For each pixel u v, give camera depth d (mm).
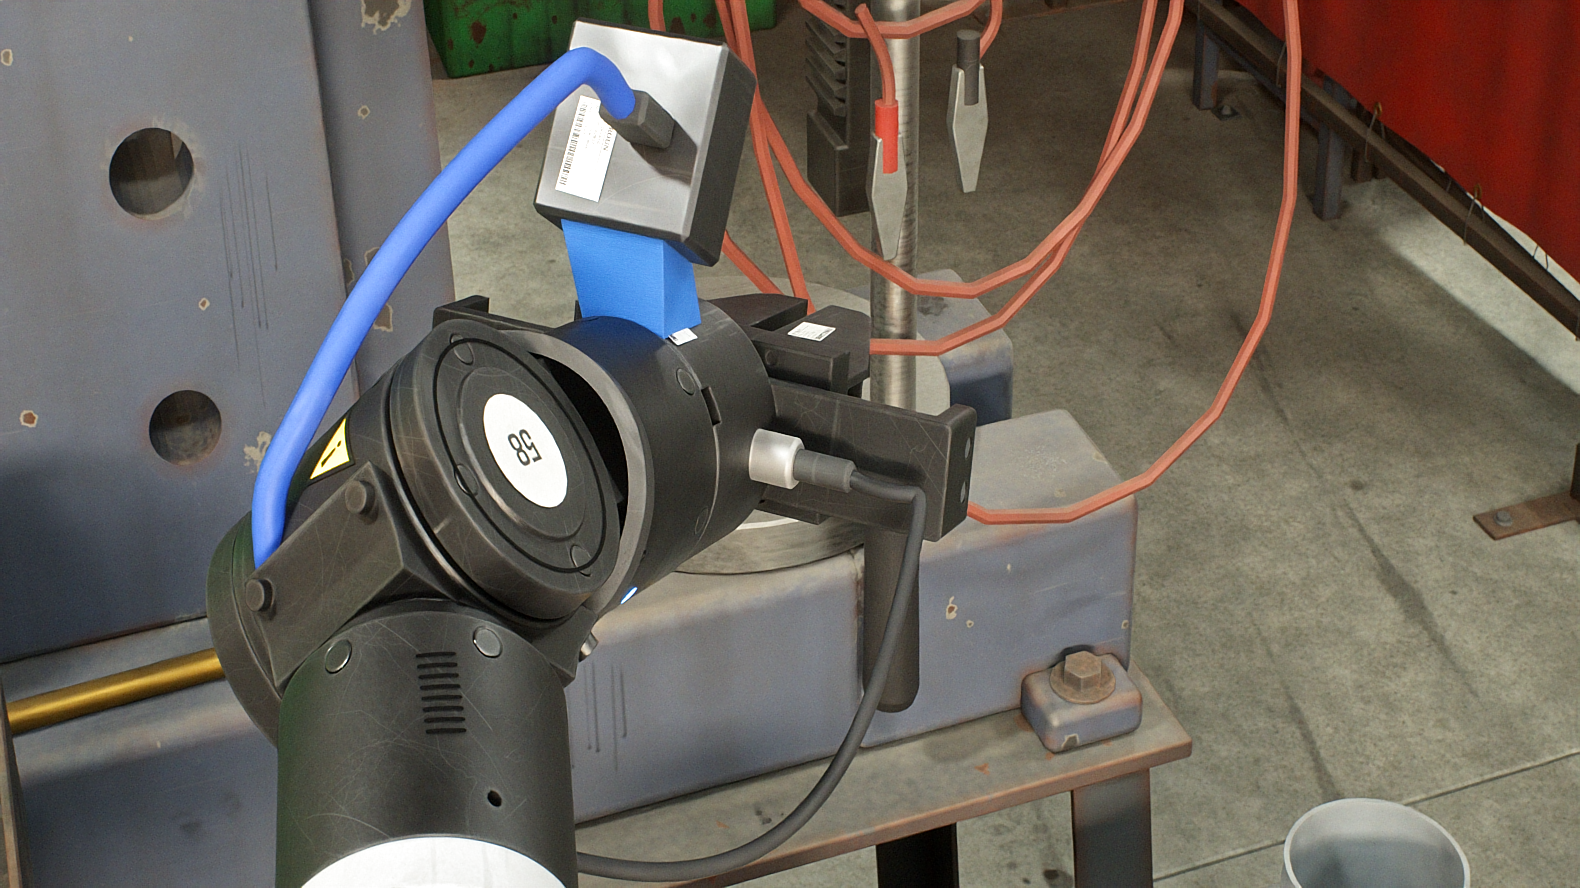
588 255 583
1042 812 2705
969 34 1050
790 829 546
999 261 3734
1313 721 2825
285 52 1074
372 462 479
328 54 1125
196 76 1064
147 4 1044
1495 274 3678
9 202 1058
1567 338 3522
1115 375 3457
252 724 1120
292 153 1094
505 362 514
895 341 1113
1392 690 2869
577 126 579
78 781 1099
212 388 1127
